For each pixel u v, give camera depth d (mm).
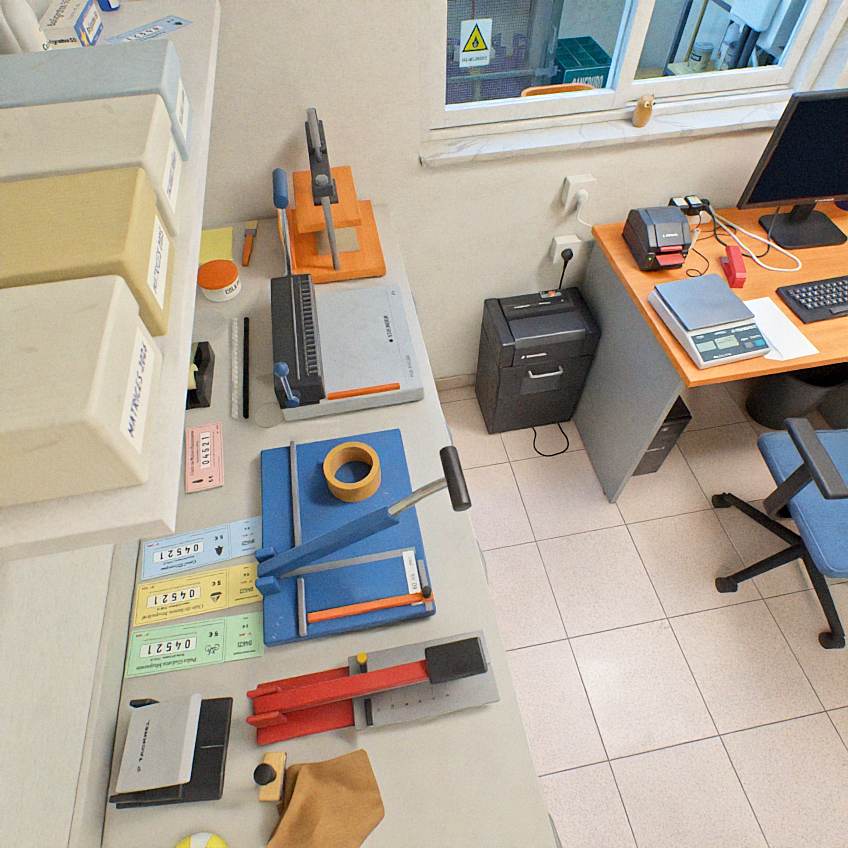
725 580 1759
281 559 840
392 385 1082
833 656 1664
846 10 1455
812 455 1308
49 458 385
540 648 1693
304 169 1453
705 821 1432
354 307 1235
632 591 1792
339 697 742
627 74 1493
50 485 410
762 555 1857
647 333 1528
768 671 1643
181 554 942
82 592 784
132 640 858
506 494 2012
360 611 838
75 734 716
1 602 621
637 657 1672
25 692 636
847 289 1502
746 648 1682
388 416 1114
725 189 1758
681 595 1782
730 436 2146
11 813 586
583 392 2042
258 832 716
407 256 1739
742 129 1575
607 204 1720
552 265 1880
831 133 1423
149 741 693
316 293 1340
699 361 1354
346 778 729
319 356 1069
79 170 542
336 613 834
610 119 1576
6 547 404
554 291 1878
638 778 1490
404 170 1507
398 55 1278
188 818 726
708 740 1540
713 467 2064
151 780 660
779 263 1606
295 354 1068
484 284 1893
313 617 831
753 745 1531
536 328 1779
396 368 1124
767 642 1691
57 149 557
